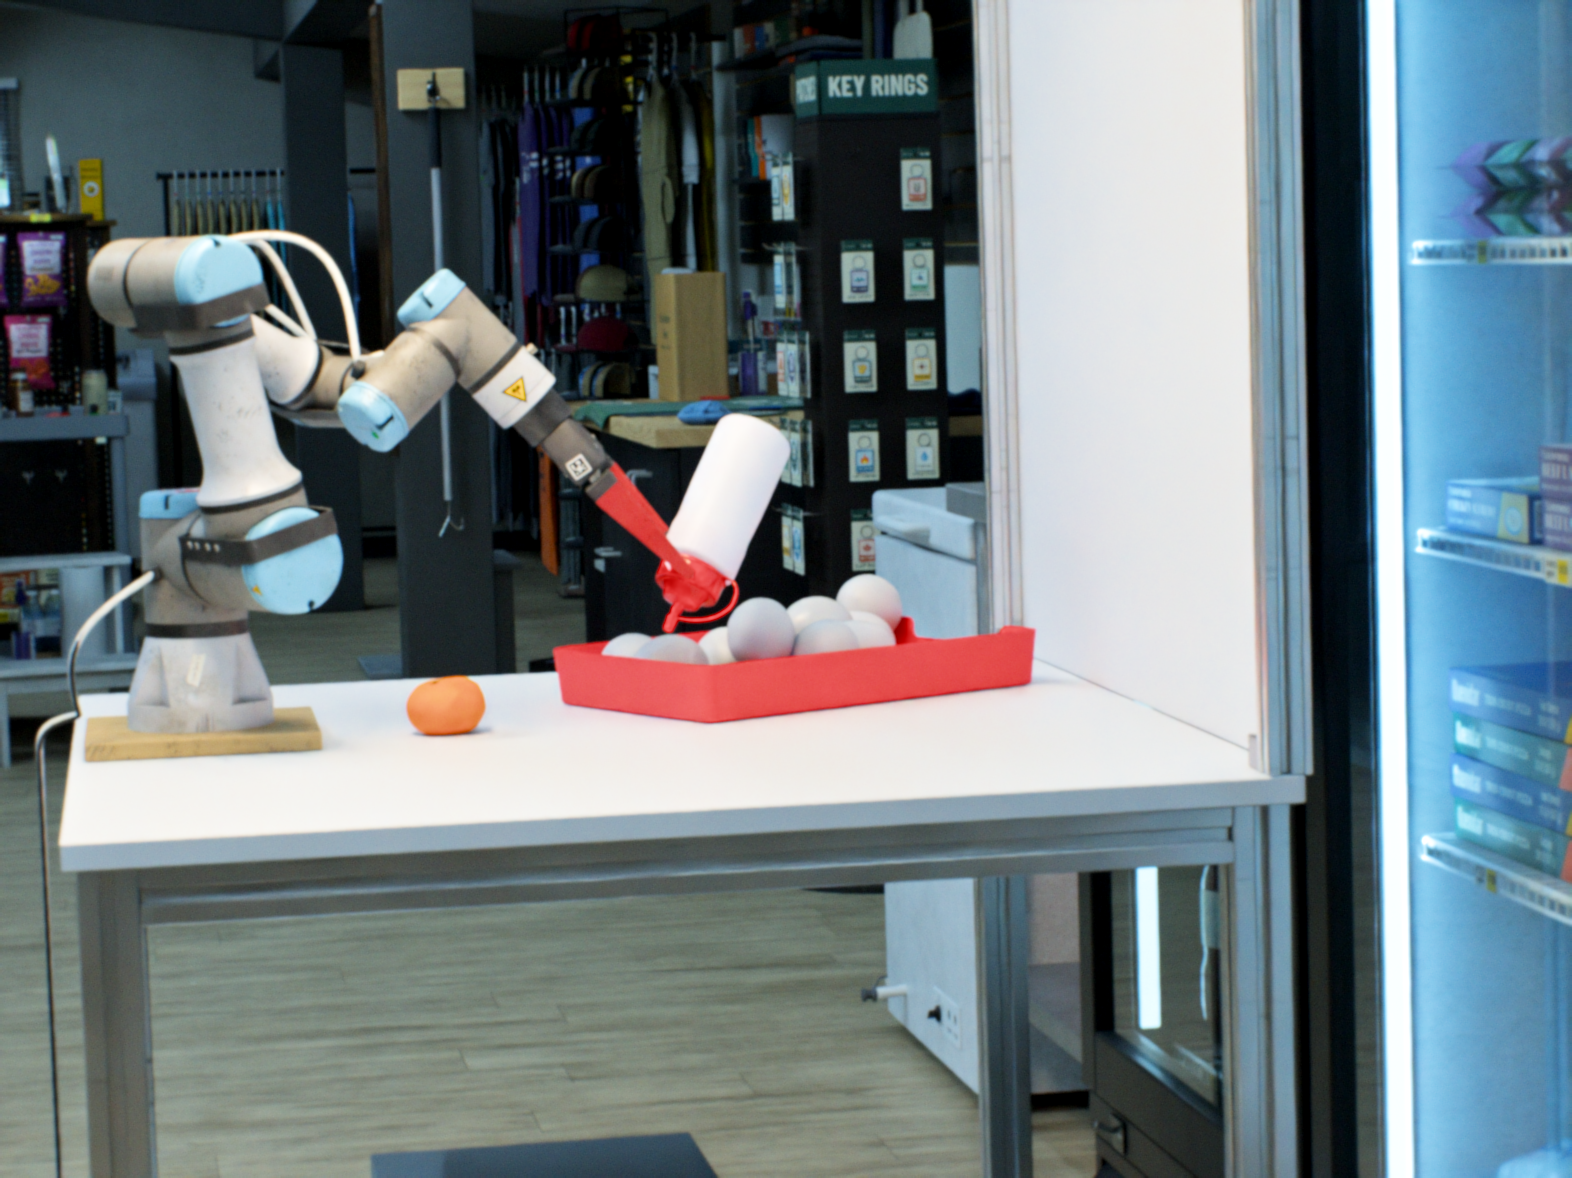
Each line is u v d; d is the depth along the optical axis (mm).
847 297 7204
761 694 3405
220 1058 5944
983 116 3836
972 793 2909
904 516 5713
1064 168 3628
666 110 10180
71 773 3184
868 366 7218
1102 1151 4037
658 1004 6265
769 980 6441
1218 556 3165
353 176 15792
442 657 8872
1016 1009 3891
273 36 13290
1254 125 2905
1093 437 3563
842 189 7235
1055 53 3643
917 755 3133
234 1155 5293
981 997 3913
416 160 8769
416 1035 6075
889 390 7283
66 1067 5913
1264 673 2944
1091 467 3576
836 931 6884
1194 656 3251
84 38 15557
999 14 3830
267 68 14967
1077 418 3621
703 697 3375
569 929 6989
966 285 8047
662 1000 6297
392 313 8790
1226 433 3125
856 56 8343
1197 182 3177
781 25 9301
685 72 11583
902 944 5874
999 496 3871
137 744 3253
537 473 14486
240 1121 5502
